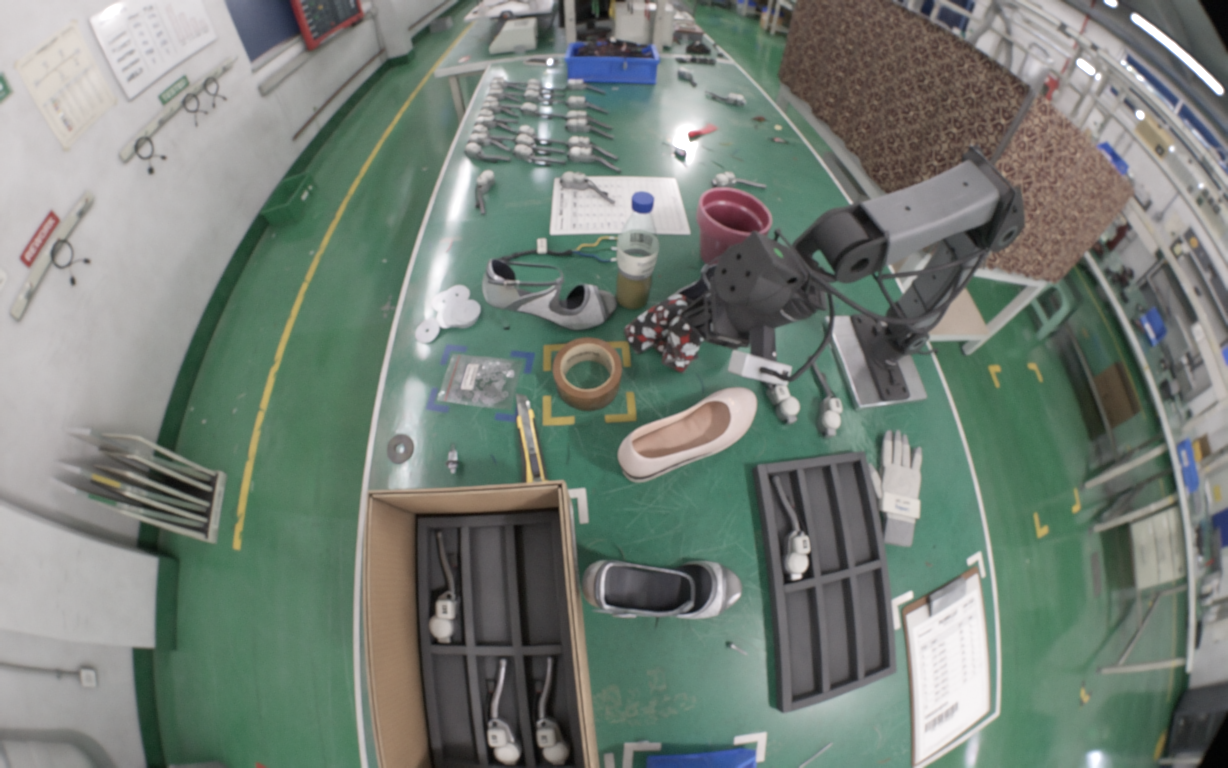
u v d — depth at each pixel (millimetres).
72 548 530
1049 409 1390
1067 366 1530
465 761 359
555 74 1259
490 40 1594
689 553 514
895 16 656
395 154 2437
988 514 1179
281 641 1039
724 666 436
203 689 857
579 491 559
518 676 416
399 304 725
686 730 395
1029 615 900
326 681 990
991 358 1565
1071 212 575
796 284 350
